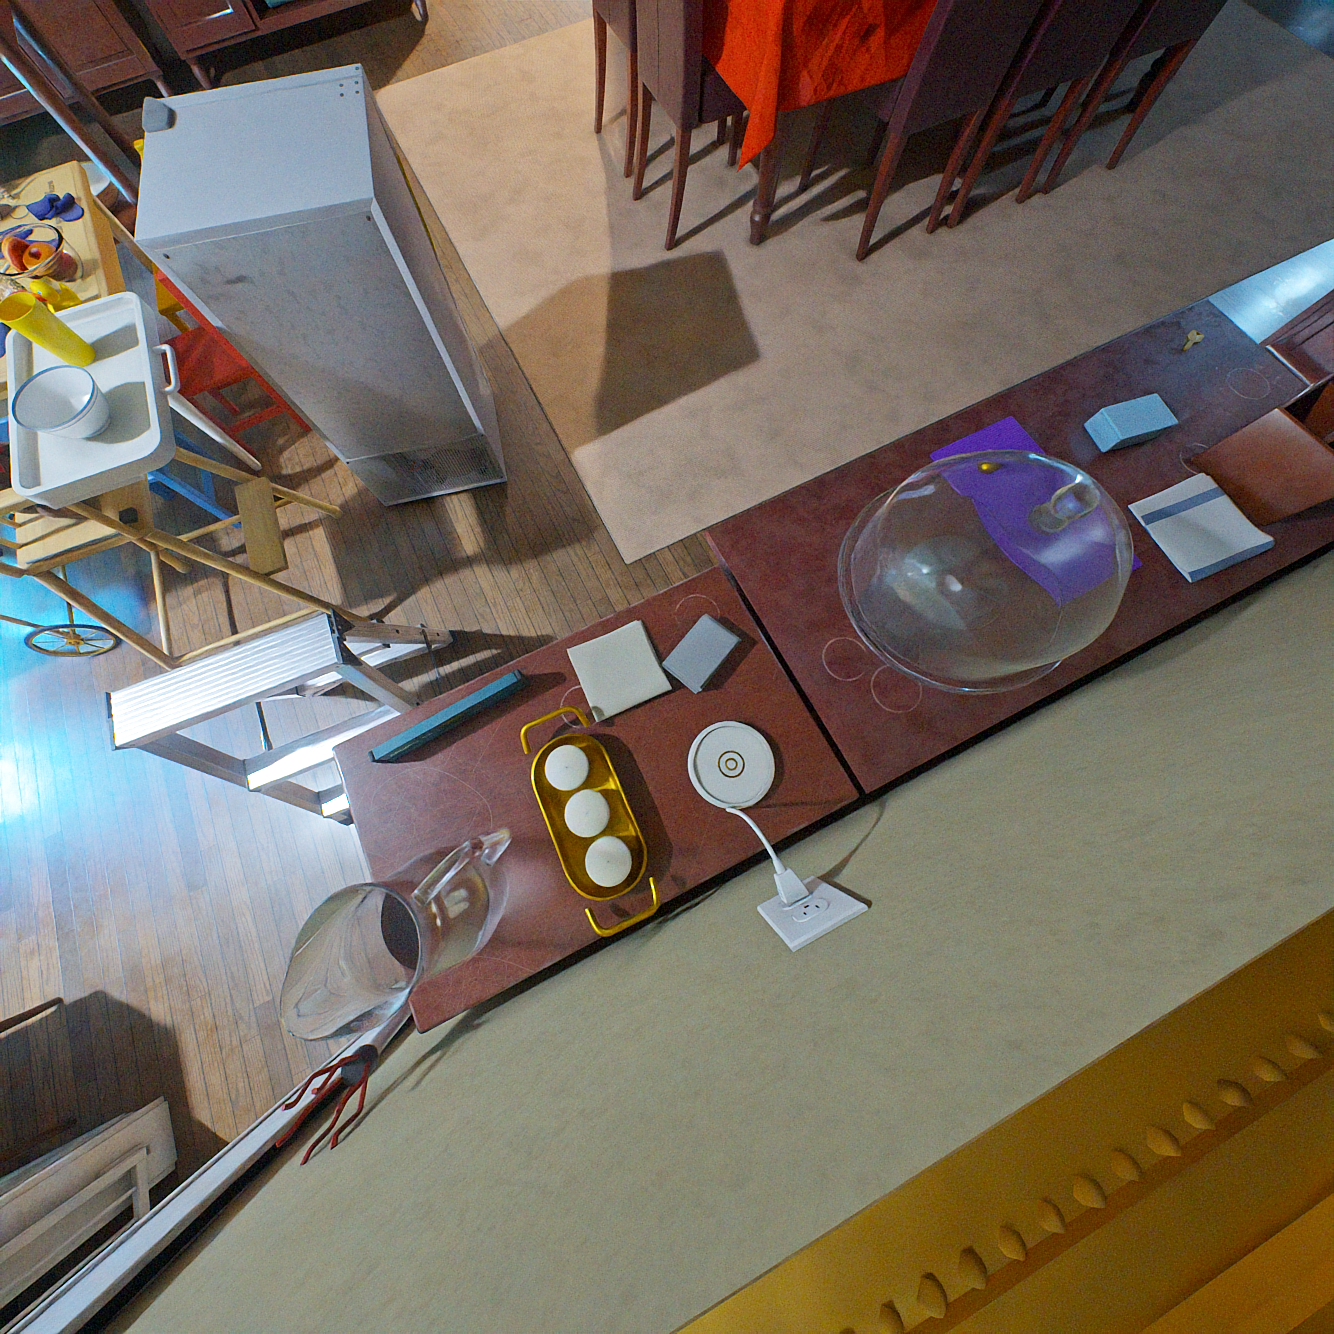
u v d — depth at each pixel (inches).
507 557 63.73
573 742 24.35
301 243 35.98
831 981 11.20
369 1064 19.05
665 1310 6.07
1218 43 88.47
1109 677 25.30
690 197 81.27
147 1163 44.51
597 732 24.69
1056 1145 4.22
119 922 52.74
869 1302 3.94
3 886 54.13
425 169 85.16
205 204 34.55
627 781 23.97
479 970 21.86
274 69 94.94
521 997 22.28
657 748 24.38
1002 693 25.04
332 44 96.70
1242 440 26.20
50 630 54.84
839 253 76.76
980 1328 3.54
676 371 71.18
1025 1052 7.03
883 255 76.37
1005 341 70.96
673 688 25.21
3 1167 46.94
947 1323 3.64
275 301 39.26
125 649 61.66
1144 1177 3.92
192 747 36.85
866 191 80.46
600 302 75.35
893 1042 8.47
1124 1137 4.17
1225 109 83.49
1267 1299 3.27
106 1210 39.99
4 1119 48.02
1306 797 9.26
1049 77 63.31
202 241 34.61
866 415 68.06
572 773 22.96
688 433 68.08
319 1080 23.35
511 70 92.31
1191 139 81.66
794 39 52.53
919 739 24.51
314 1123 19.65
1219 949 7.08
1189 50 68.18
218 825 55.29
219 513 62.79
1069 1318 3.44
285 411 66.50
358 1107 17.89
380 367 46.62
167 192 35.03
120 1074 48.80
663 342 72.77
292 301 39.53
